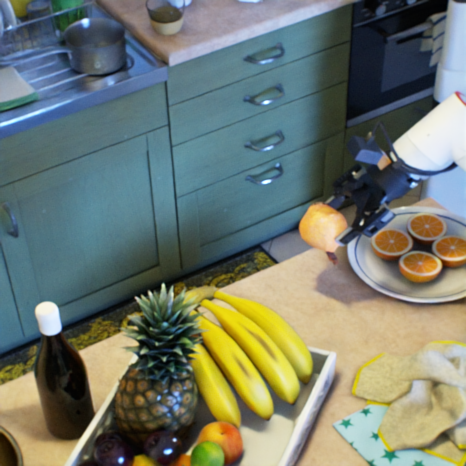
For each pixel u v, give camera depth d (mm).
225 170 3026
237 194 3130
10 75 2628
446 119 1741
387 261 2096
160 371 1655
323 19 2858
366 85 3114
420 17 3053
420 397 1816
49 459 1791
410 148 1766
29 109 2547
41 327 1647
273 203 3241
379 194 1805
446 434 1792
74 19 2723
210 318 2009
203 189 3028
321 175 3277
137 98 2692
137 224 2989
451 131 1741
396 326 1985
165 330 1608
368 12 2931
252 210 3210
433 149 1755
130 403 1704
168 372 1685
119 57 2641
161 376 1695
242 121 2939
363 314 2008
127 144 2771
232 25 2721
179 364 1666
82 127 2658
